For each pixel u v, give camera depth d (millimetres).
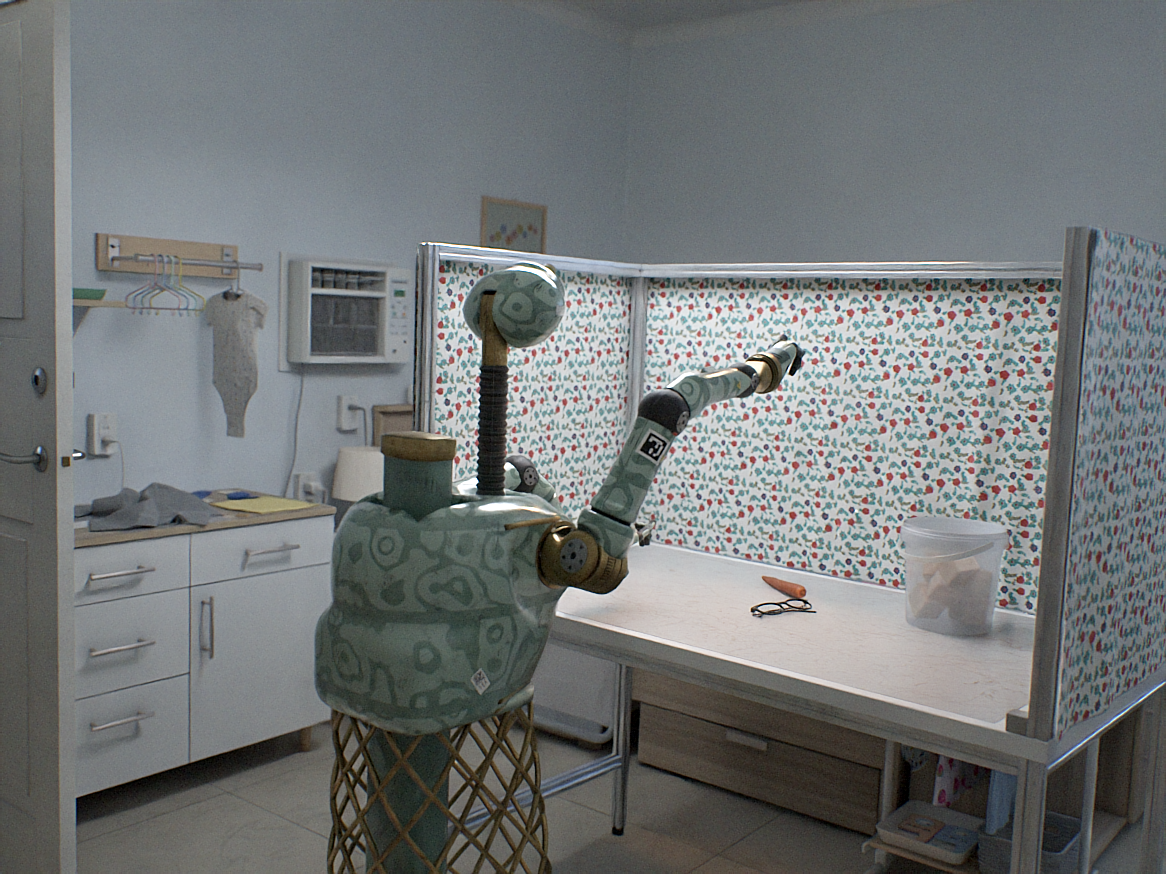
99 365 3325
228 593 3159
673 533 2887
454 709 1525
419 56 4170
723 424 2769
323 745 3551
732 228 4875
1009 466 2323
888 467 2497
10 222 2388
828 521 2597
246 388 3441
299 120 3789
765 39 4731
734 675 1901
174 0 3405
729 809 3189
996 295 2319
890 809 2822
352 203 3991
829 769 3081
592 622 2114
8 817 2537
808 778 3121
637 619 2145
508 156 4581
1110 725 1819
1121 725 3067
